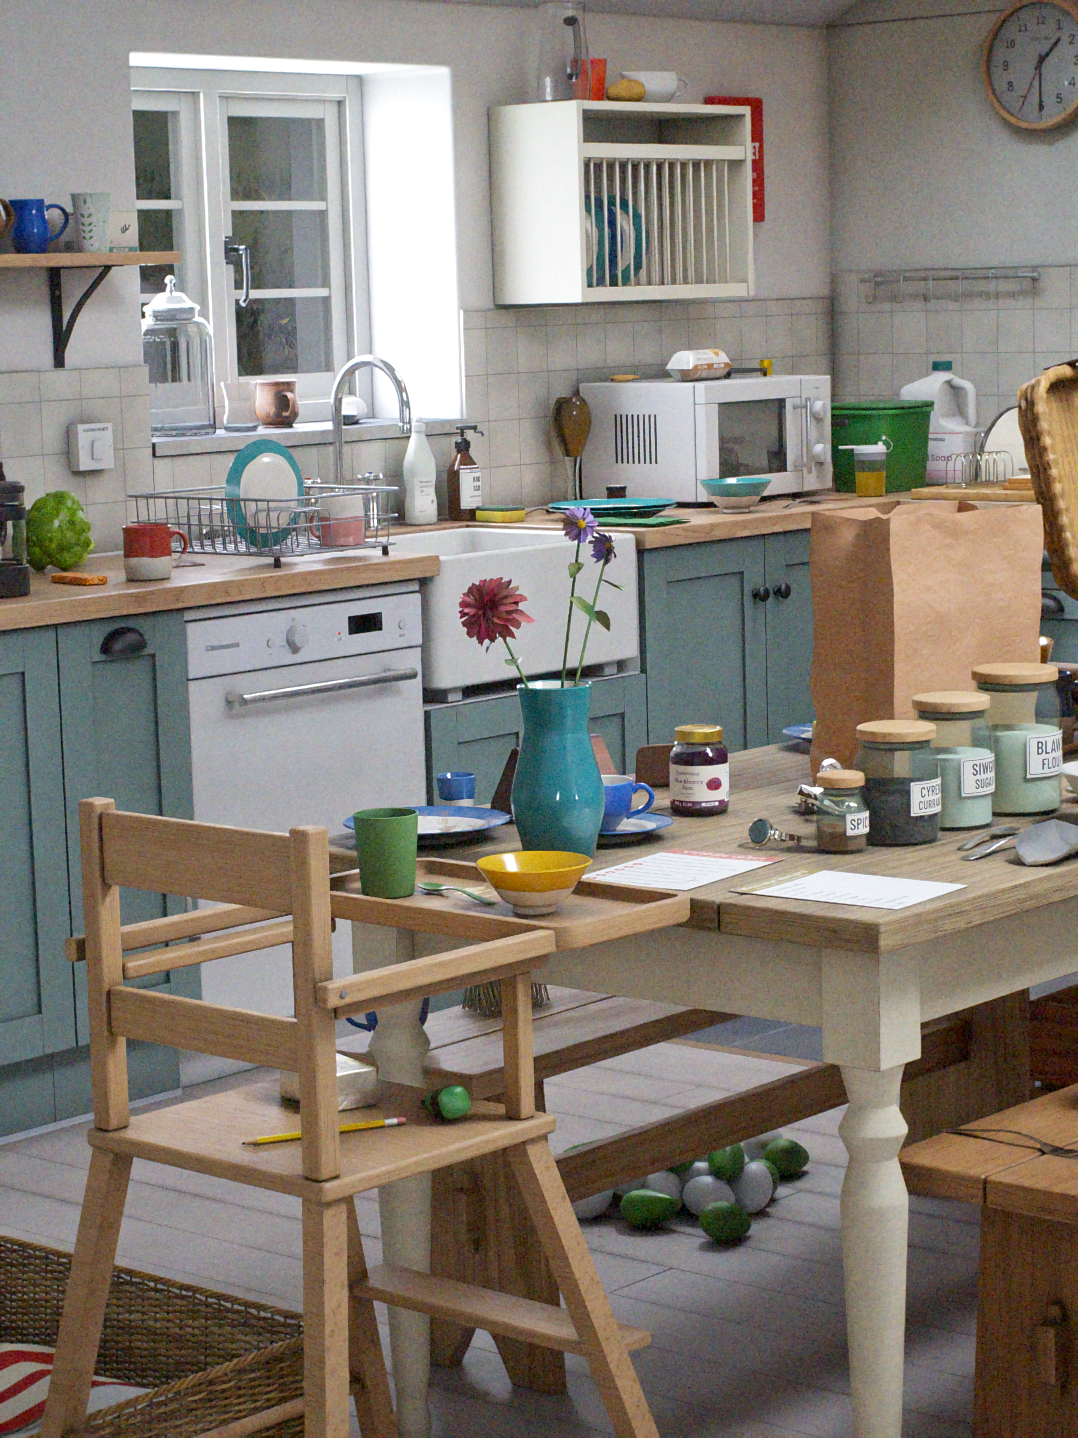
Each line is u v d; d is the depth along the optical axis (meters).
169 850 3.185
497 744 6.220
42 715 5.350
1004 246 7.589
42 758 5.356
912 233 7.754
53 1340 4.176
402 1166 3.151
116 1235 3.323
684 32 7.437
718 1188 4.860
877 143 7.788
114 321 6.199
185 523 5.943
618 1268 4.646
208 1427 3.692
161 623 5.535
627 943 3.630
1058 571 4.191
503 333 7.026
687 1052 5.934
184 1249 4.800
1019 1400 3.621
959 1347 4.263
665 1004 4.300
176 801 5.589
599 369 7.276
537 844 3.659
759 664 6.818
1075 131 7.428
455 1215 4.153
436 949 3.828
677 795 3.966
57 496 5.867
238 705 5.696
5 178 5.977
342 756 5.902
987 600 4.075
